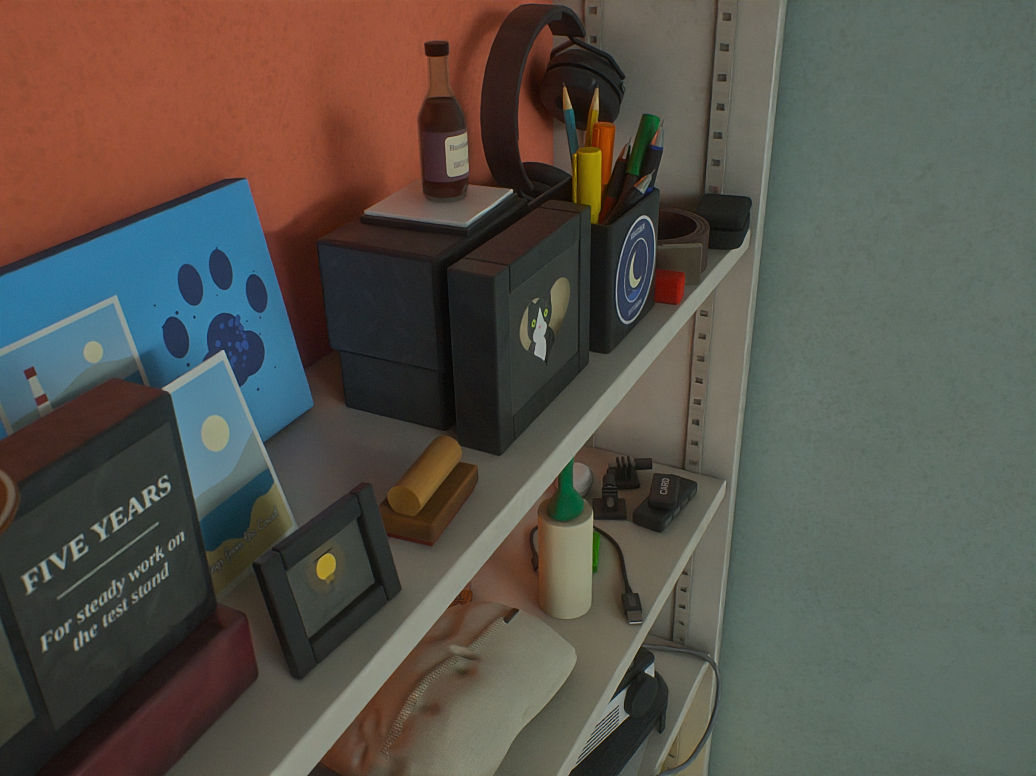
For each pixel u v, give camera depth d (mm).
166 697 373
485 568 930
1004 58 784
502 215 609
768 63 846
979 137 817
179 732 384
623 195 714
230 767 386
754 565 1117
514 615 774
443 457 523
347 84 664
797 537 1073
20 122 455
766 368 1000
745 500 1083
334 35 641
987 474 942
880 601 1061
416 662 709
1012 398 899
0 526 285
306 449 590
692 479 1052
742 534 1105
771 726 1213
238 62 570
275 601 408
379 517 457
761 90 858
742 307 957
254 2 572
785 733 1208
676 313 752
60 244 484
